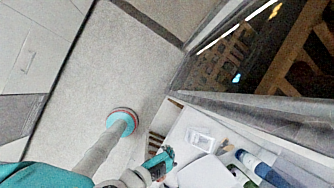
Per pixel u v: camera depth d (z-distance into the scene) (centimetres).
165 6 118.5
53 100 113.4
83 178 14.2
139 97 131.3
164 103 126.7
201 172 43.5
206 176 41.1
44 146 119.6
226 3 54.8
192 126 49.3
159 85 133.4
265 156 57.7
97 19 108.2
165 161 20.8
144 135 117.5
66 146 124.4
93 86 119.0
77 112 120.4
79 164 48.7
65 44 93.8
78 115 121.1
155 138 107.7
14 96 76.0
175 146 49.5
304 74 23.7
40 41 74.3
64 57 99.7
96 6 106.0
